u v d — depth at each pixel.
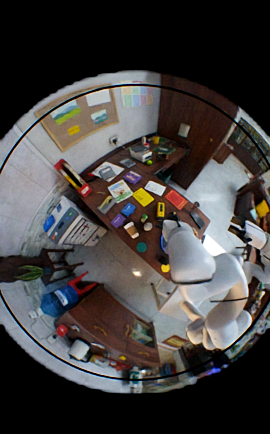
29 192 0.338
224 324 0.062
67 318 0.392
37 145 0.171
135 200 0.595
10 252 0.325
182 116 0.372
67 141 0.317
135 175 0.608
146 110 0.388
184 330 0.894
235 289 0.086
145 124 0.574
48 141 0.214
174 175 1.324
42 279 0.636
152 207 0.578
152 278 1.169
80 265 1.194
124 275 1.200
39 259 0.633
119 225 0.551
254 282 0.571
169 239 0.194
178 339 0.838
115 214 0.583
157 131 0.749
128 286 1.163
